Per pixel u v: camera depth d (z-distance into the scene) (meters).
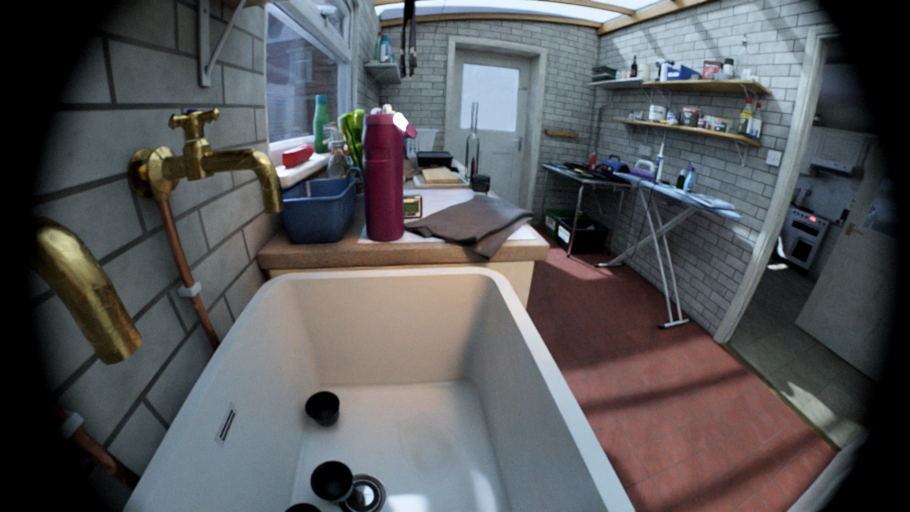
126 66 0.158
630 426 1.096
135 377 0.189
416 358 0.607
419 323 0.571
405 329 0.571
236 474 0.250
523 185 3.426
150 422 0.194
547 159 3.158
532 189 3.276
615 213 2.612
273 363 0.426
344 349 0.568
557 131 2.982
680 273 1.981
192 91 0.272
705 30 1.334
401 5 1.926
